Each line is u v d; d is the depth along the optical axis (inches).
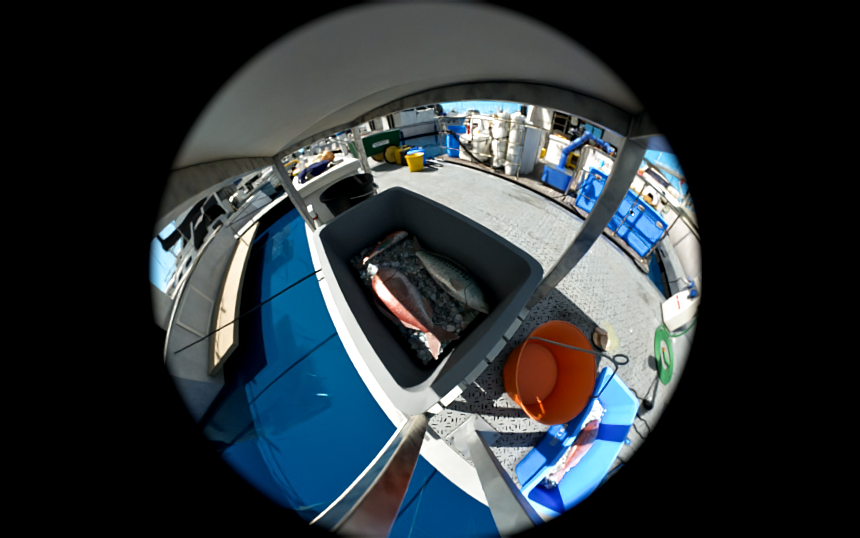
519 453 12.36
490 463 7.63
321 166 30.81
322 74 2.14
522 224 45.11
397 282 18.06
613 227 39.07
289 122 5.63
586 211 48.88
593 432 7.73
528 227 44.05
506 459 12.23
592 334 21.74
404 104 12.02
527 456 11.15
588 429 8.80
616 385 9.18
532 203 52.98
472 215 49.58
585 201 46.84
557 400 14.62
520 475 8.00
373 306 19.18
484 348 8.52
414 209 21.97
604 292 26.47
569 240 39.15
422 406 6.87
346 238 22.23
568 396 13.41
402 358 12.61
